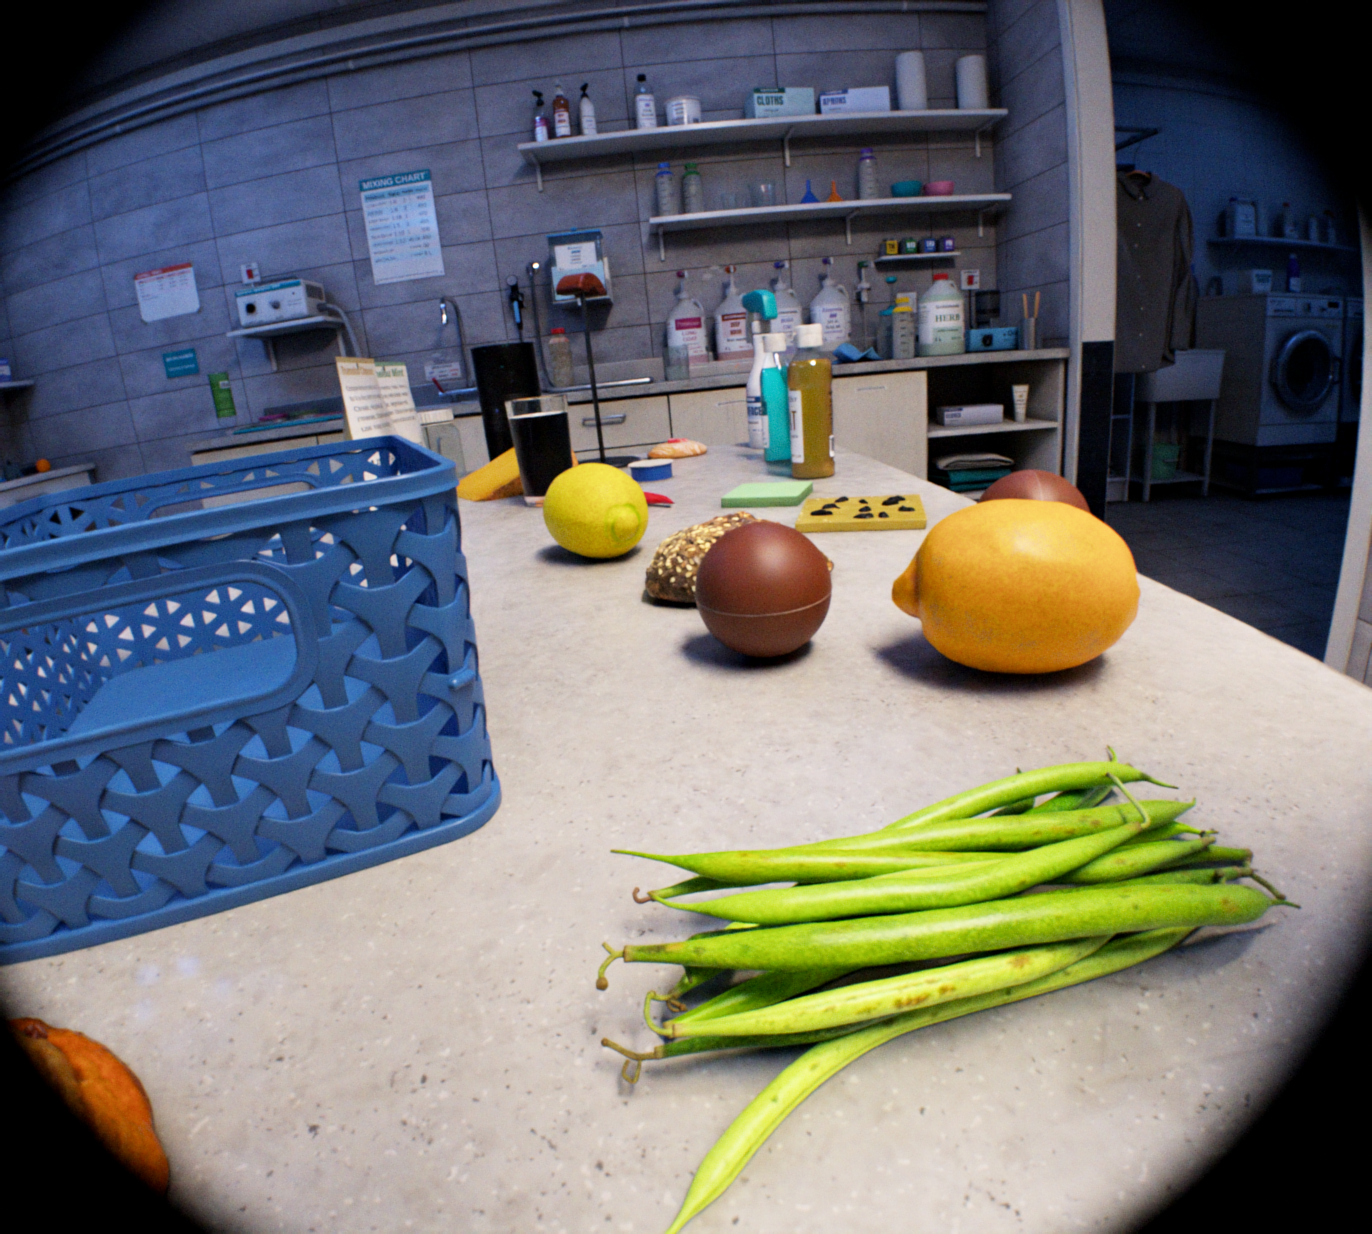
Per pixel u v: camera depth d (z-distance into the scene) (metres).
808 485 0.689
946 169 2.653
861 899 0.136
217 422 2.912
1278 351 3.313
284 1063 0.138
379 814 0.220
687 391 2.359
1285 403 3.399
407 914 0.183
